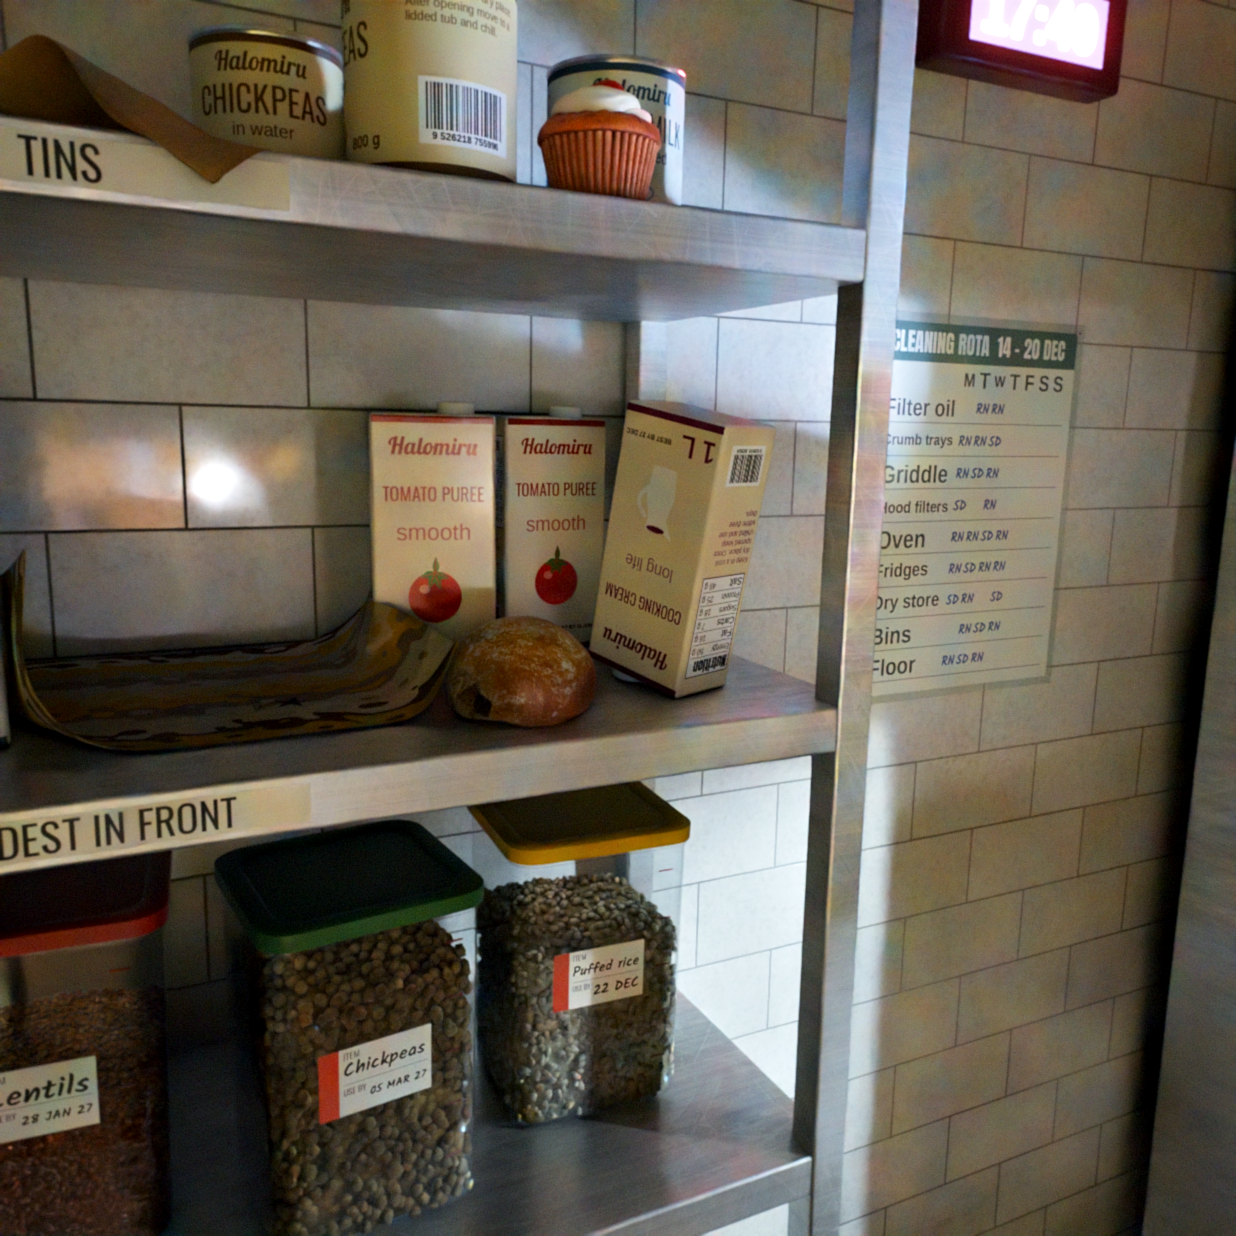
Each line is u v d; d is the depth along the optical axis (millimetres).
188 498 859
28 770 573
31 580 820
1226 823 1349
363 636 803
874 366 701
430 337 925
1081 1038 1499
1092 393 1298
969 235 1172
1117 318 1295
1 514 803
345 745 628
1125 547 1371
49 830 525
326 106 715
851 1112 1319
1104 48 1153
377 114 580
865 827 1251
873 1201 1363
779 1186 790
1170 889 1535
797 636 1159
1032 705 1343
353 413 906
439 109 576
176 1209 736
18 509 808
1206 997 1390
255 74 686
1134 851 1484
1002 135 1169
